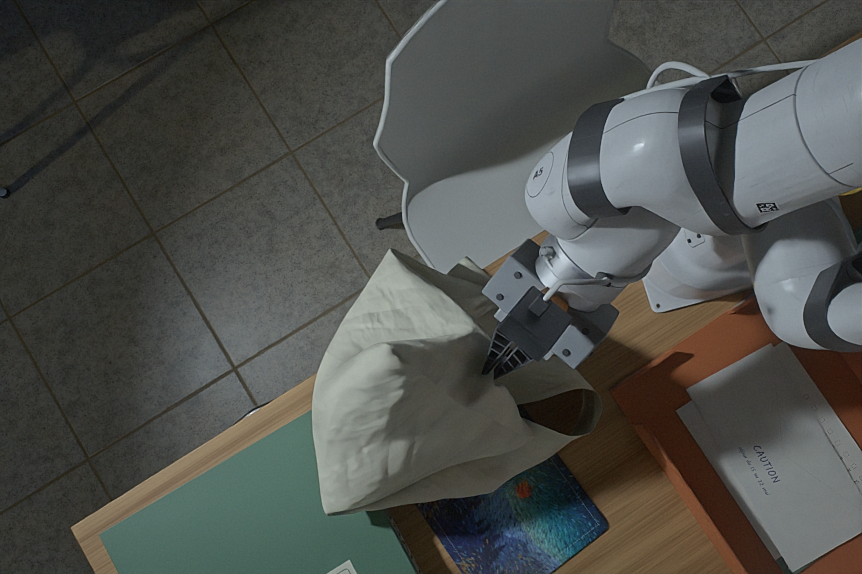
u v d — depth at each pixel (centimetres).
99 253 167.4
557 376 87.5
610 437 89.2
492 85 117.3
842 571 87.0
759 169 48.5
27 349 164.6
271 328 165.5
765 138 47.6
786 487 87.9
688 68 55.6
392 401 68.1
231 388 163.8
